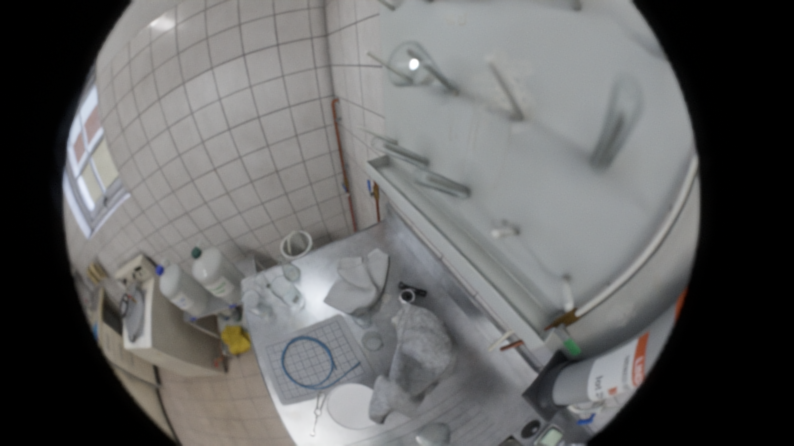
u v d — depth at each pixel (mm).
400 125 470
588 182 146
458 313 511
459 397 314
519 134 218
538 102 173
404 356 336
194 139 599
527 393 158
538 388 156
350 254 699
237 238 999
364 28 430
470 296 466
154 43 203
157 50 240
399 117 459
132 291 405
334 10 514
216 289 685
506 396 277
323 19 607
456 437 212
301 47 649
